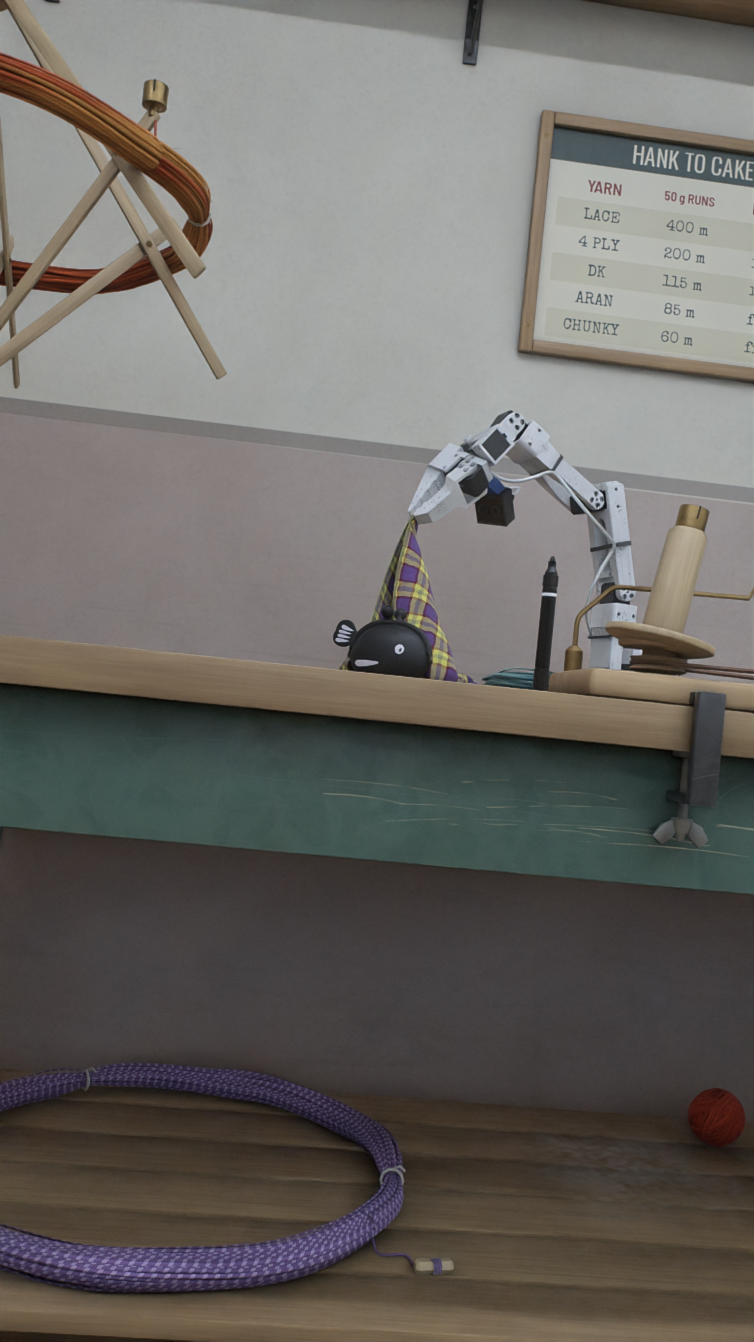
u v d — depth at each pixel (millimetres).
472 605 1730
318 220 1726
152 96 1012
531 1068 1719
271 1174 1202
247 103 1721
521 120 1757
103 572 1683
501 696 849
